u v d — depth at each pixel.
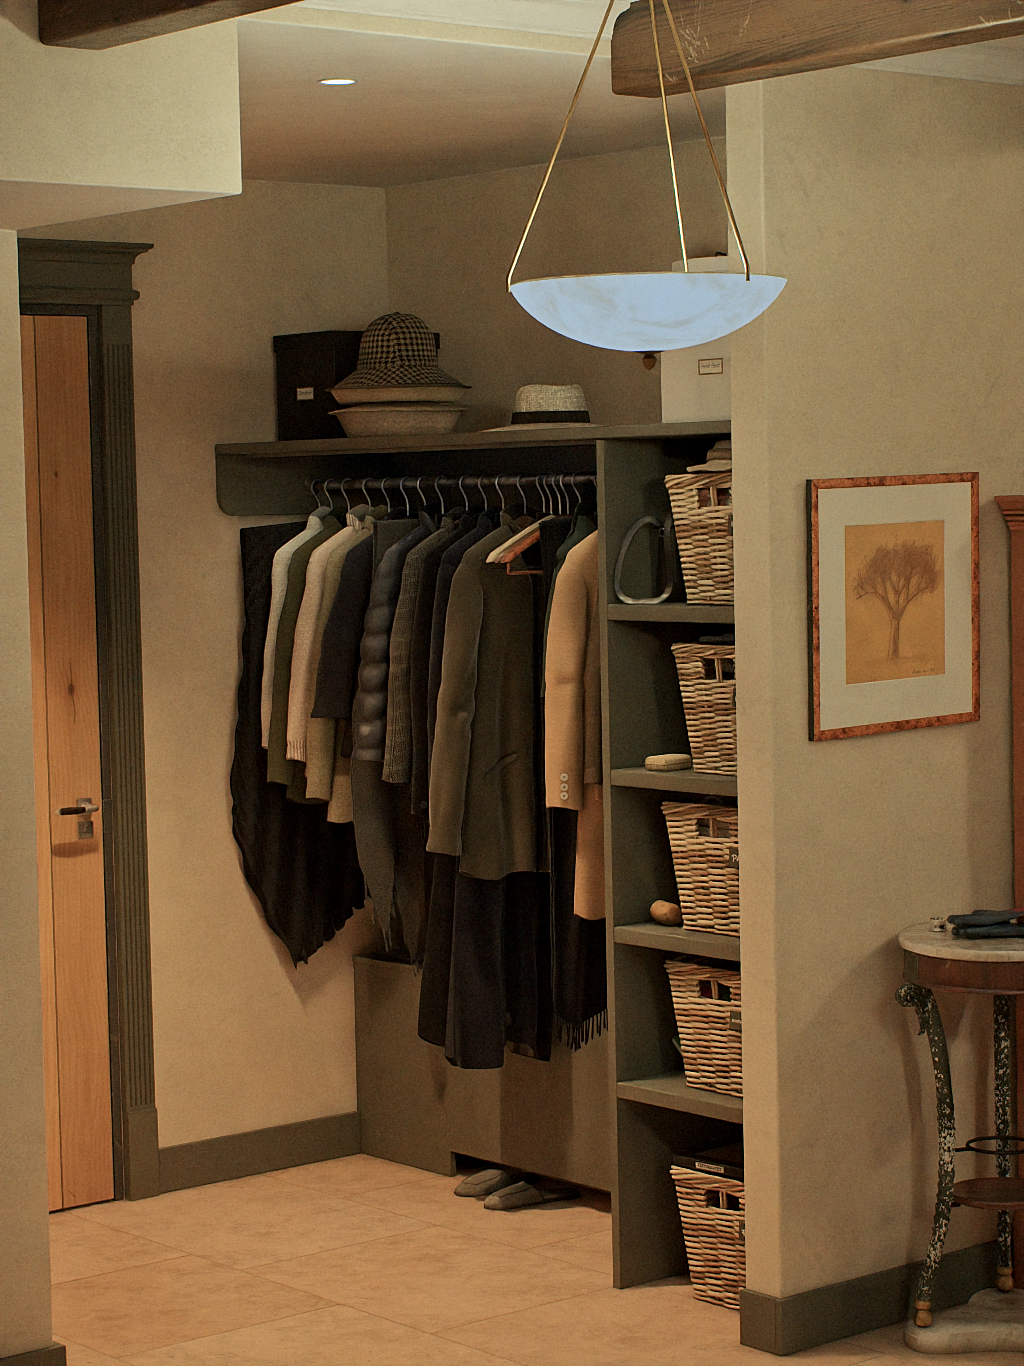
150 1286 6.887
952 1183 6.262
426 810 7.355
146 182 5.128
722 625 6.906
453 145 7.218
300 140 7.047
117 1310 6.689
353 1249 7.184
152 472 7.727
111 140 5.079
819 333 6.214
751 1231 6.298
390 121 6.725
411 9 5.473
